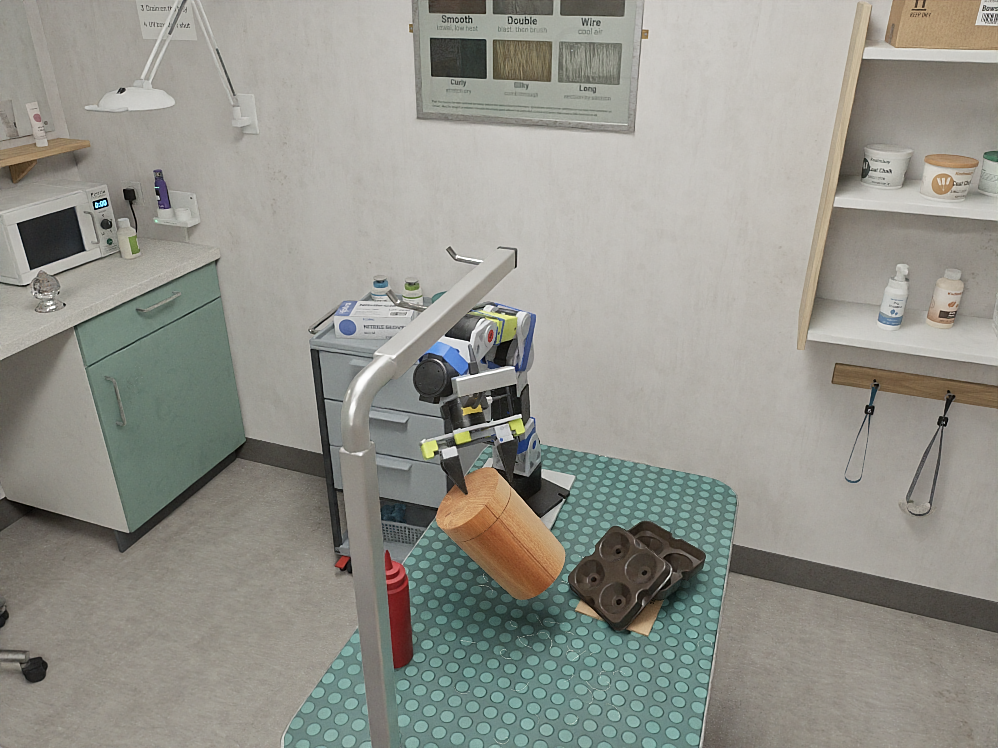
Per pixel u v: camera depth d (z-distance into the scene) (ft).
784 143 6.381
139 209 9.072
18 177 8.334
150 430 8.386
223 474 9.954
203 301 8.857
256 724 6.624
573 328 7.775
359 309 7.287
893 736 6.537
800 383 7.204
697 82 6.412
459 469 3.809
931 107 5.918
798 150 6.367
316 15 7.307
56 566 8.392
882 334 6.110
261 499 9.480
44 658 7.259
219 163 8.405
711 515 4.994
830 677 7.088
